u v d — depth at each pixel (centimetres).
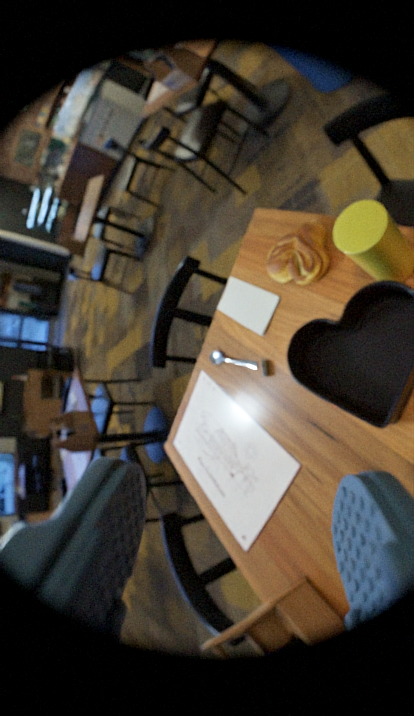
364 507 5.3
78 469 185.6
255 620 41.8
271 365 64.0
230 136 217.2
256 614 41.4
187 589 79.2
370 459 44.6
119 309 372.7
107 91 368.9
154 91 168.9
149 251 315.9
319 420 53.1
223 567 88.6
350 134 58.4
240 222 193.7
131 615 260.2
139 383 293.6
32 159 642.8
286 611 41.7
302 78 159.6
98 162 466.5
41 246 701.5
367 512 5.1
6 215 649.7
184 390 224.1
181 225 262.6
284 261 58.5
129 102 394.9
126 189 281.0
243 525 64.2
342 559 5.9
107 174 493.7
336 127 57.4
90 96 477.2
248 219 187.3
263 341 66.8
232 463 69.8
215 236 215.7
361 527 5.2
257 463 63.5
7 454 648.3
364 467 45.2
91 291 514.7
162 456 234.7
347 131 58.0
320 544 48.9
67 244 255.9
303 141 155.7
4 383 462.0
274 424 61.3
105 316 420.4
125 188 279.7
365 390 46.9
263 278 69.3
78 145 427.7
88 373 460.7
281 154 169.1
